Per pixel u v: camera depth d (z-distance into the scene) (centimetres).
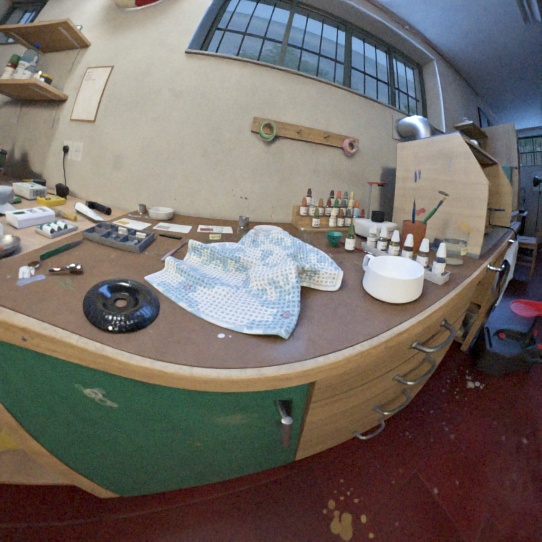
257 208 68.8
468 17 83.2
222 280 23.5
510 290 92.0
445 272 27.4
